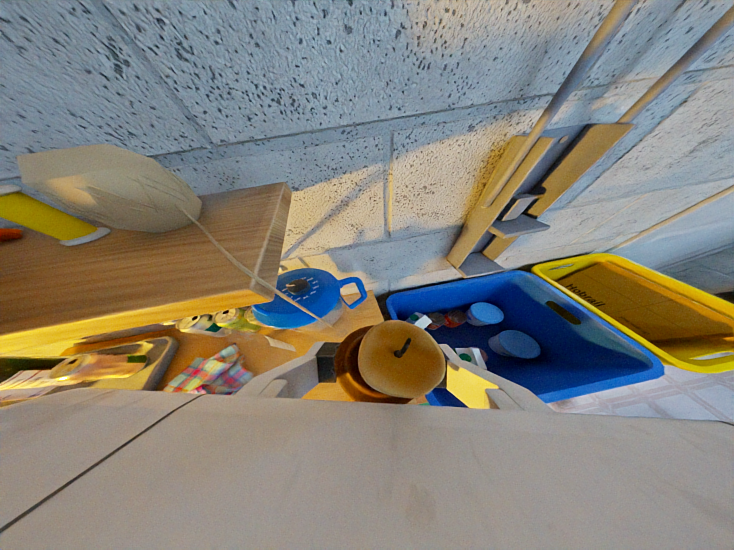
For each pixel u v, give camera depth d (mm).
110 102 129
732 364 329
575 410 821
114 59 114
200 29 110
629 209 402
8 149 140
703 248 877
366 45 127
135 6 100
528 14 128
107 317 71
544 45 144
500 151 219
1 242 153
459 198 275
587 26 139
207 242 107
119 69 117
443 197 267
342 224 279
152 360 440
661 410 789
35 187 86
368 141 183
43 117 129
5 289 93
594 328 423
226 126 152
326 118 159
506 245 357
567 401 847
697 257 967
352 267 400
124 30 108
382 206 262
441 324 690
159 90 129
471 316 680
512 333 593
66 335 78
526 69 155
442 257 438
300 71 132
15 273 106
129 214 103
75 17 100
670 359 345
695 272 1026
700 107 217
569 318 510
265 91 138
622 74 171
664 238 631
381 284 517
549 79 164
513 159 201
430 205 277
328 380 74
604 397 843
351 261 377
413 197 257
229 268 84
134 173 96
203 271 85
